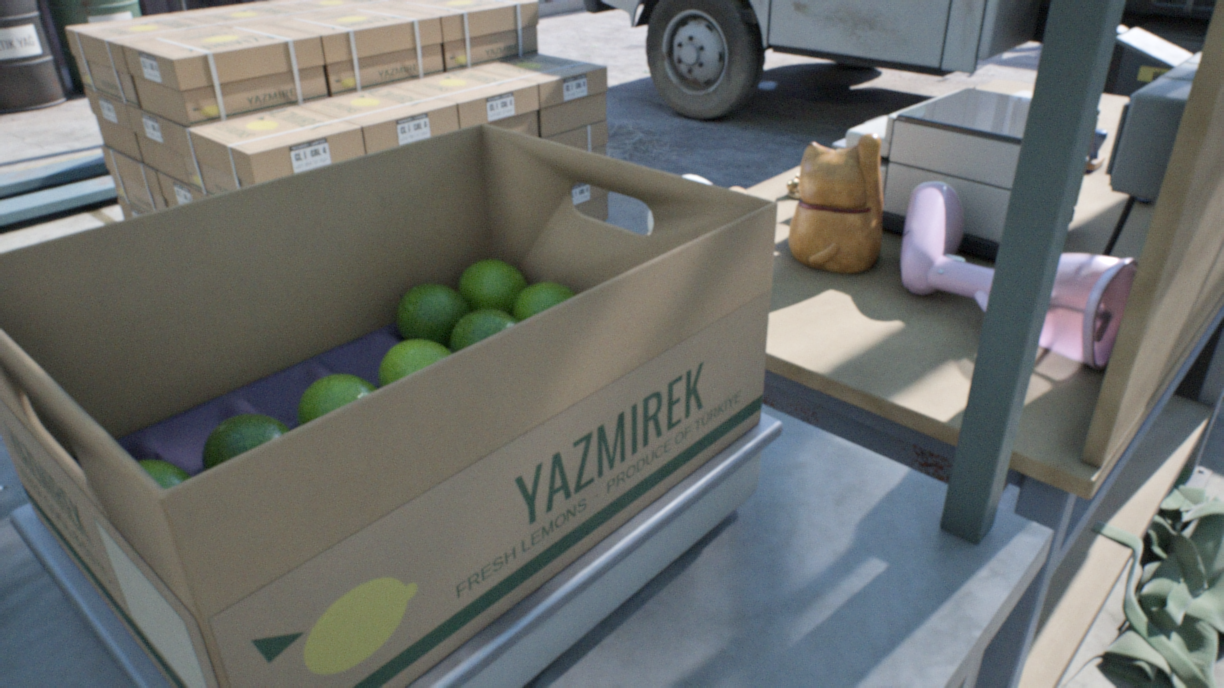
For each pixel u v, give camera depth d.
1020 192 0.526
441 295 0.691
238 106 2.297
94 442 0.352
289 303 0.654
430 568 0.427
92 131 4.670
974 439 0.608
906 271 1.015
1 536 0.662
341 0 2.963
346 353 0.694
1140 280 0.671
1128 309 0.685
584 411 0.479
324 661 0.394
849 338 0.954
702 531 0.625
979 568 0.620
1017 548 0.637
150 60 2.228
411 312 0.687
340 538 0.379
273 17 2.666
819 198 1.076
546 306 0.684
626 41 6.694
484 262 0.741
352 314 0.699
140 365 0.586
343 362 0.691
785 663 0.549
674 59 4.699
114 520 0.385
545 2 7.847
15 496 0.703
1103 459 0.744
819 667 0.546
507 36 2.877
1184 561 1.631
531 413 0.447
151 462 0.504
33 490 0.527
